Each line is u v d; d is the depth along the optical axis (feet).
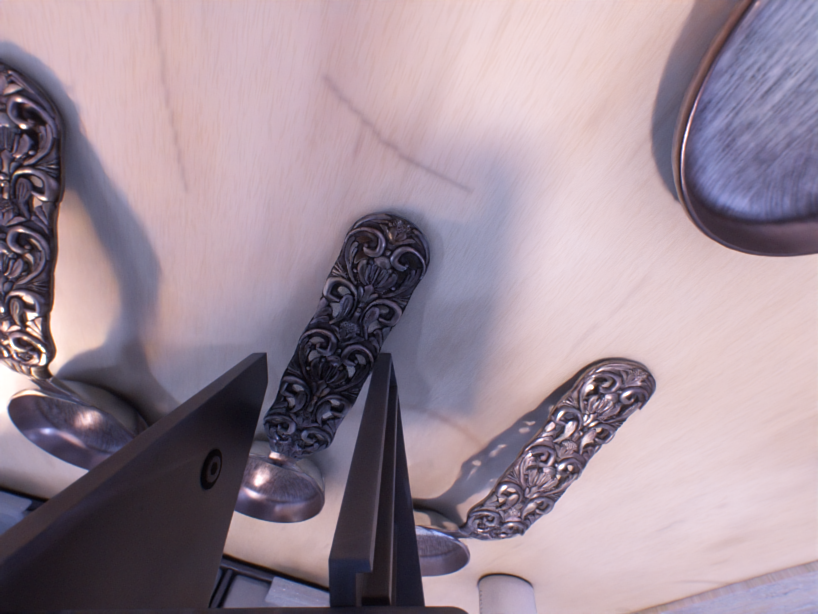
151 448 0.194
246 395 0.311
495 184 0.259
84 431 0.535
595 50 0.208
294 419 0.344
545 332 0.328
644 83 0.214
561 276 0.293
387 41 0.219
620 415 0.353
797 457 0.375
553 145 0.239
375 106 0.240
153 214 0.312
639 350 0.325
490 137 0.242
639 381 0.331
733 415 0.354
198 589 0.240
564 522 0.513
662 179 0.242
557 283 0.298
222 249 0.324
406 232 0.279
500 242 0.284
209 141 0.269
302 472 0.451
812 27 0.187
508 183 0.257
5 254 0.299
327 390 0.331
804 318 0.286
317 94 0.241
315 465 0.490
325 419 0.350
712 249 0.265
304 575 0.790
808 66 0.196
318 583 0.807
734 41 0.191
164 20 0.229
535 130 0.236
